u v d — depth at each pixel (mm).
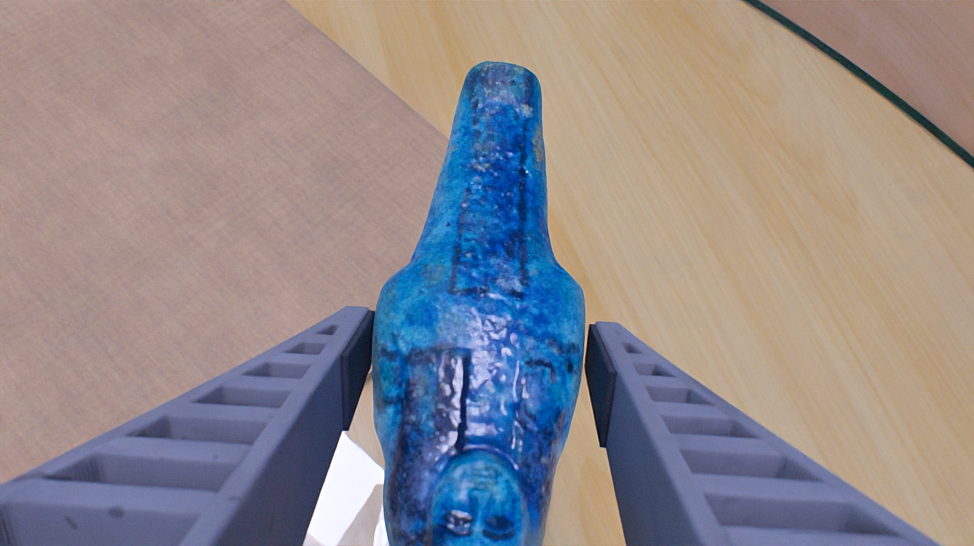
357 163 275
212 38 295
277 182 265
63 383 219
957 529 250
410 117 290
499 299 95
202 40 293
